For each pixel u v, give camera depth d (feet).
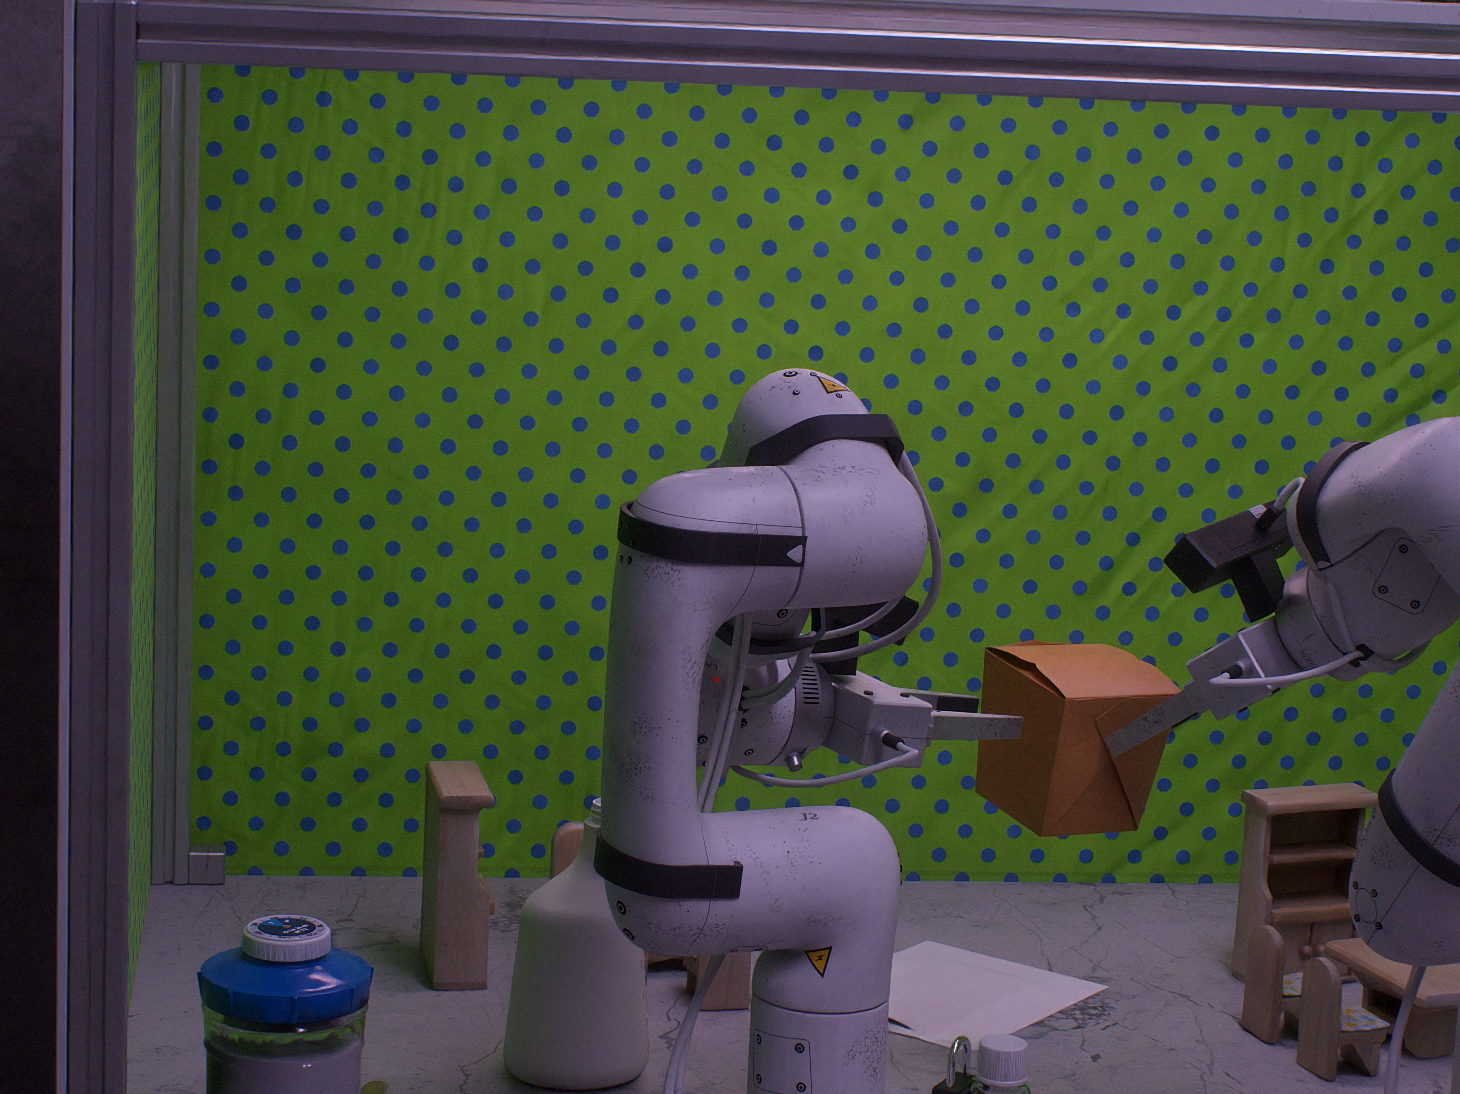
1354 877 6.176
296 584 8.716
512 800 8.904
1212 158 8.790
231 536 8.670
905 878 9.083
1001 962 8.397
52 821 9.656
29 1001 9.752
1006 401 8.852
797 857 6.022
